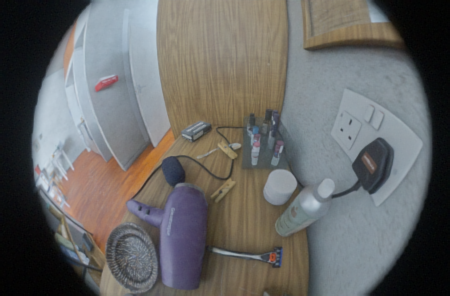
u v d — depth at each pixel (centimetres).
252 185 26.7
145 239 12.5
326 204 9.1
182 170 25.4
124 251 9.2
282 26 26.1
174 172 23.6
